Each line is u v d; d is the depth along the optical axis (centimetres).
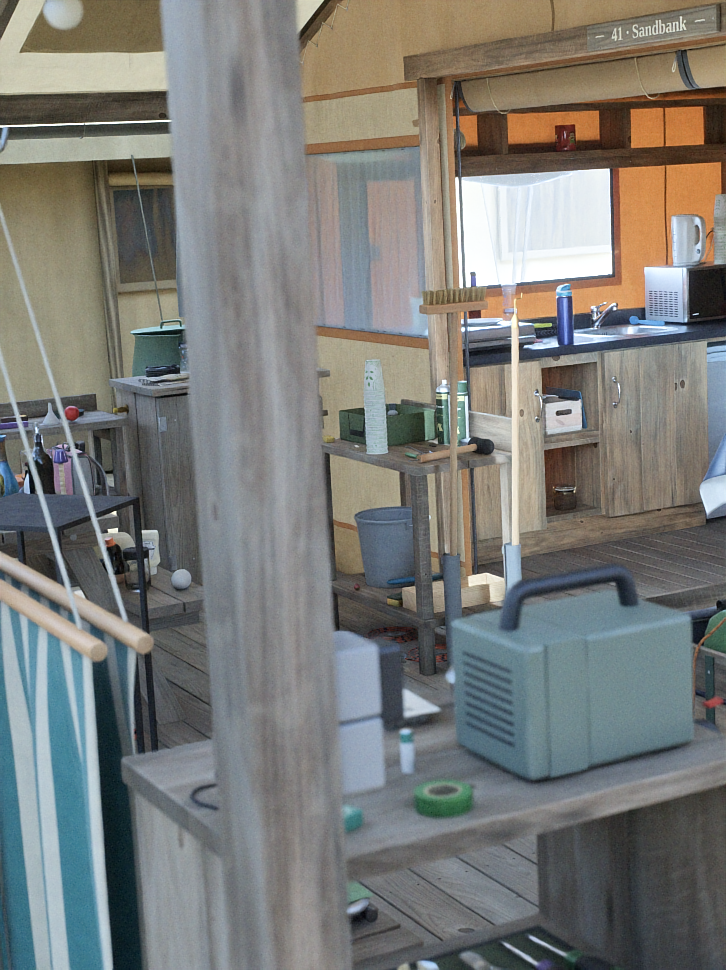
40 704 253.1
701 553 767.7
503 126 787.5
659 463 804.3
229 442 149.6
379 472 723.4
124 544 587.5
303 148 148.8
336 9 704.4
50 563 614.0
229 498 151.1
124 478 712.3
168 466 710.0
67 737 249.9
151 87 764.4
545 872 236.6
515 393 598.2
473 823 181.1
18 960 282.9
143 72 746.7
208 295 149.3
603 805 188.8
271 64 146.3
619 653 193.4
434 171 642.3
